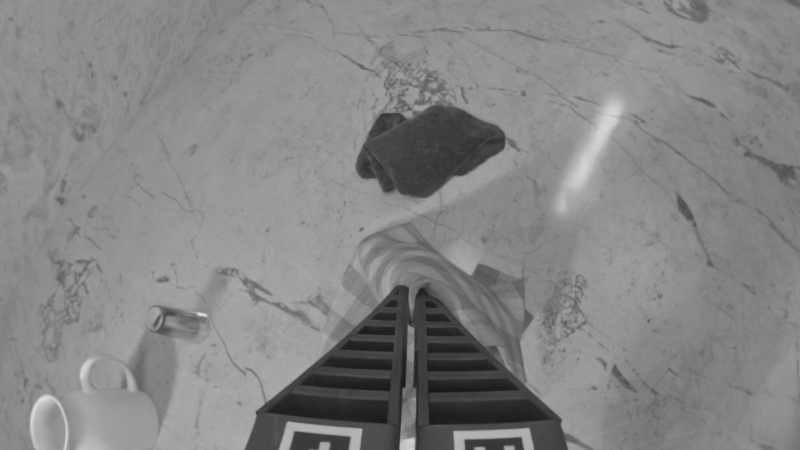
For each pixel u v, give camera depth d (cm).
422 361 10.3
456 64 49.1
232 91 53.4
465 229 40.6
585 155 41.7
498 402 8.8
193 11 54.8
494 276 37.6
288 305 40.1
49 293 45.6
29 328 43.9
